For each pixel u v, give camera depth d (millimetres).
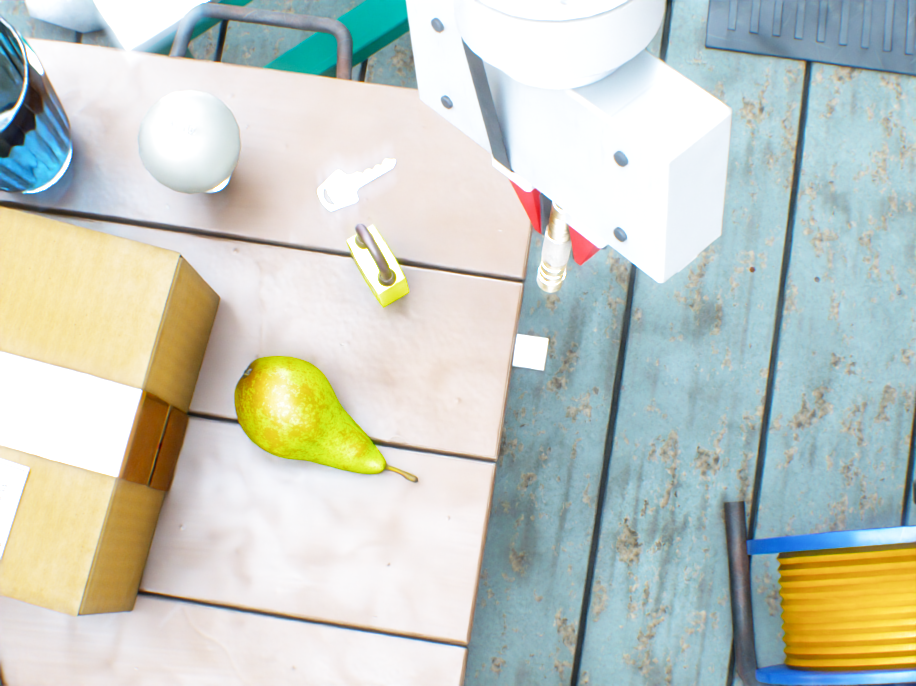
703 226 596
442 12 599
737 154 1514
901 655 1194
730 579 1448
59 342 844
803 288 1495
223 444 964
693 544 1463
